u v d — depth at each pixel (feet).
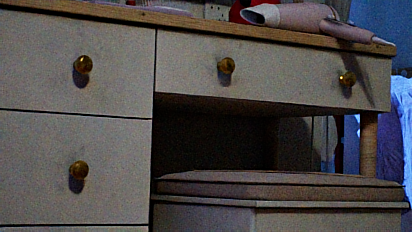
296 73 6.977
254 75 6.758
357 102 7.313
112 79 6.109
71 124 5.936
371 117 7.528
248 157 8.550
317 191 6.318
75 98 5.957
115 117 6.537
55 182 5.863
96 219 6.016
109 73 6.098
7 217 5.680
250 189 6.055
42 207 5.810
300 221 6.282
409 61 14.161
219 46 6.593
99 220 6.028
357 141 11.478
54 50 5.885
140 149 6.212
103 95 6.069
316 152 9.005
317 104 7.083
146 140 6.240
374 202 6.661
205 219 6.386
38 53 5.823
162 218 6.742
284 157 8.784
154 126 8.002
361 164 7.542
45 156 5.830
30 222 5.763
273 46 6.862
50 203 5.840
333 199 6.419
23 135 5.753
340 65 7.224
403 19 14.302
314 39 7.032
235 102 6.900
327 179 6.435
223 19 8.338
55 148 5.870
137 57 6.219
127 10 6.140
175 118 8.122
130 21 6.180
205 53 6.524
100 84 6.059
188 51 6.446
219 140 8.375
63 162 5.898
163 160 8.042
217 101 6.858
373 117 7.534
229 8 8.374
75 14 5.969
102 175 6.049
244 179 6.127
